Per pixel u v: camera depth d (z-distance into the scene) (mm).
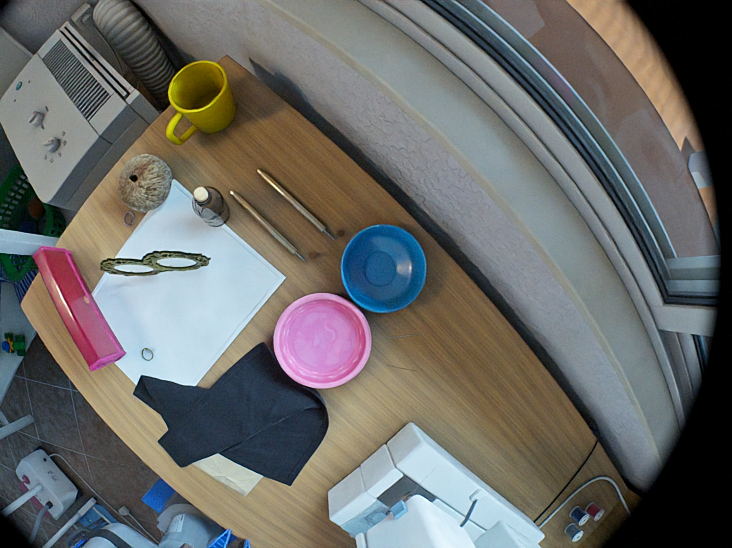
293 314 483
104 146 580
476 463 489
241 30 465
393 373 495
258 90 508
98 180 641
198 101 502
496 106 270
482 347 496
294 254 499
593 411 508
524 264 392
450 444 491
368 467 457
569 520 482
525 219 273
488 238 427
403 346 496
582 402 535
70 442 1206
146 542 397
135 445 488
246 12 398
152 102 1258
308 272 499
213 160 504
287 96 586
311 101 525
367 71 279
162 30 803
